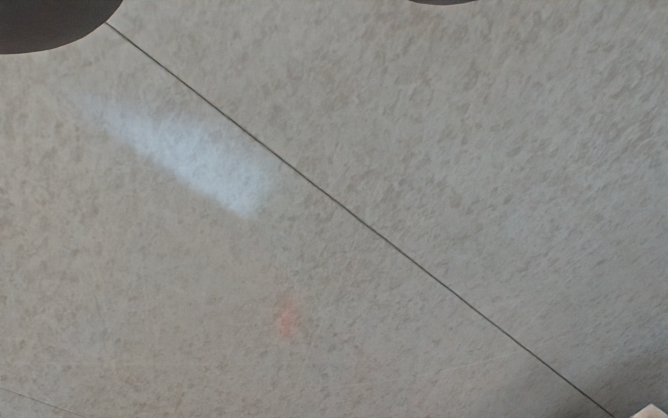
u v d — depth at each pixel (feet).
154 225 0.594
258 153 0.560
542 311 0.778
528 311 0.774
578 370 0.884
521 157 0.607
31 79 0.482
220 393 0.788
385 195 0.613
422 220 0.643
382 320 0.742
